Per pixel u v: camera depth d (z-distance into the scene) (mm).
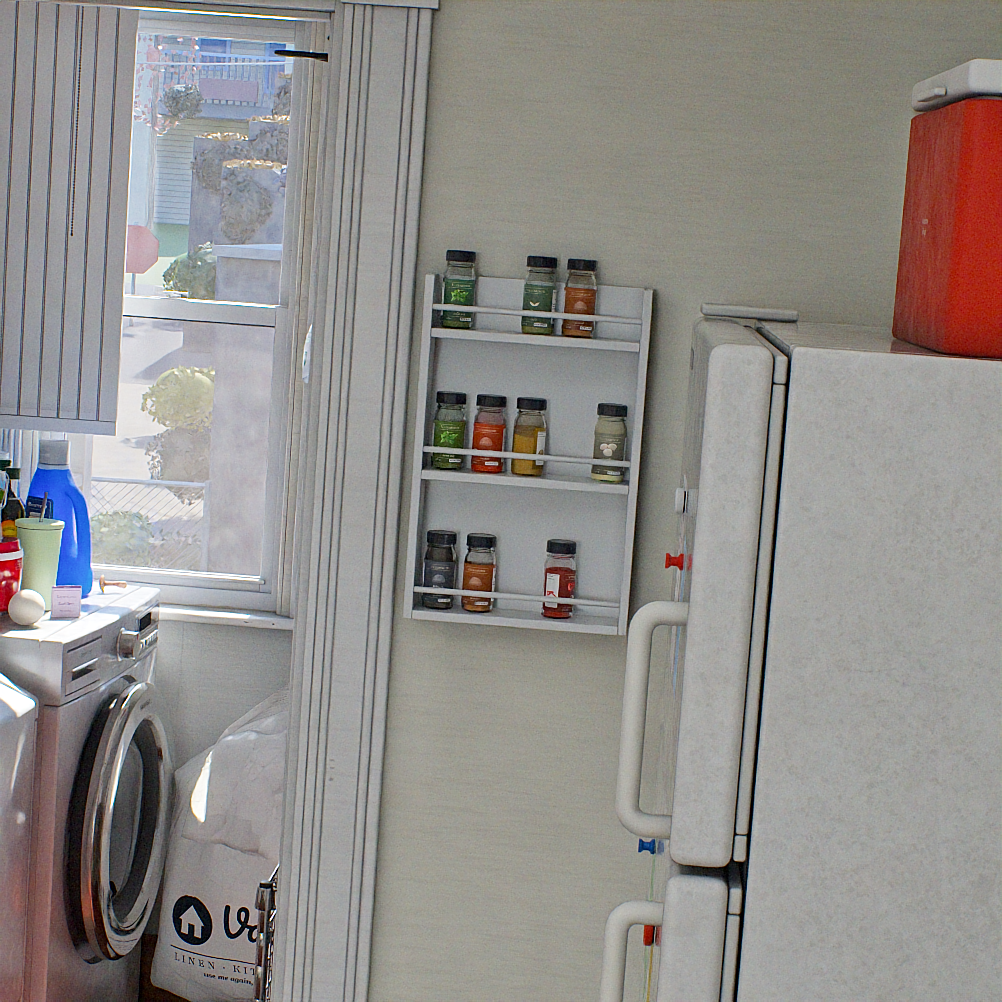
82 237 4965
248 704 5139
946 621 2141
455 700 3216
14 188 4949
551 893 3238
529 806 3226
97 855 4459
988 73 2130
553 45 3109
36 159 4943
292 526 5089
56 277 4973
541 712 3210
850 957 2181
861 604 2144
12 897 4243
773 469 2143
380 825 3241
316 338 3171
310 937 3246
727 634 2154
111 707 4637
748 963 2188
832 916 2178
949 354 2172
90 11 4910
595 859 3229
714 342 2195
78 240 4965
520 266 3144
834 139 3101
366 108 3118
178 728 5155
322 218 3152
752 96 3101
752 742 2172
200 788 4822
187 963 4942
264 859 4841
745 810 2180
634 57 3105
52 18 4910
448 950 3256
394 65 3109
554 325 3145
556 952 3247
